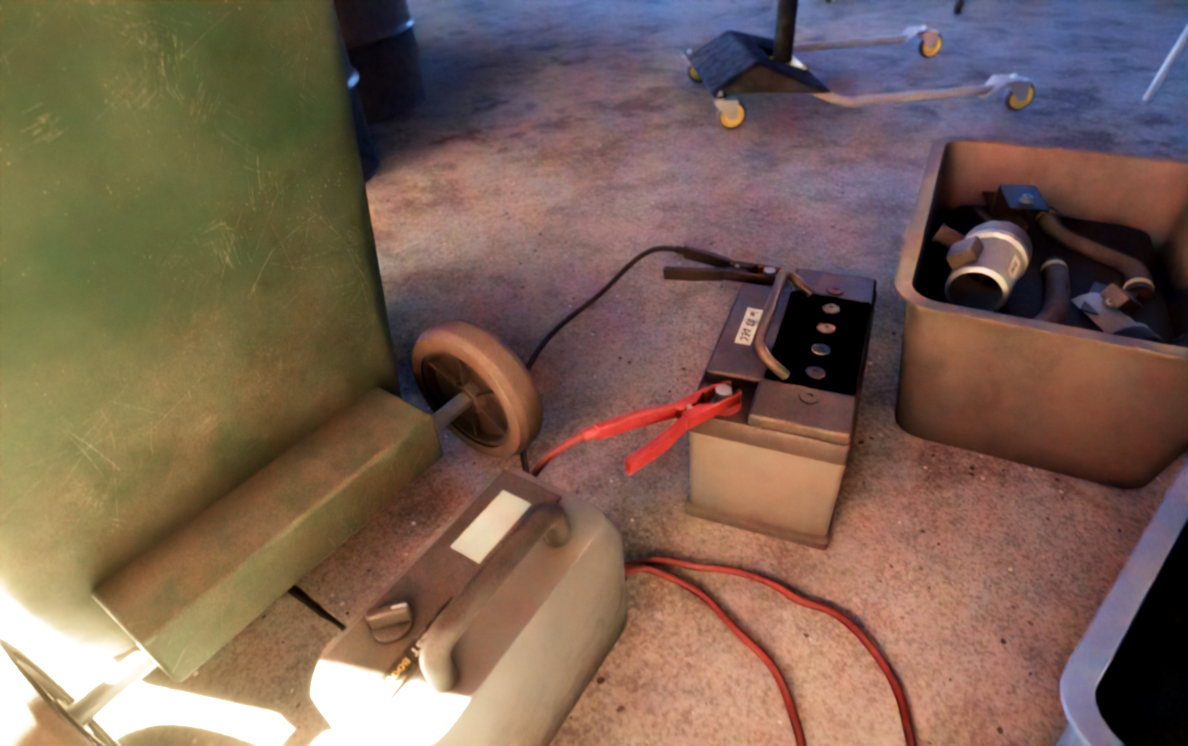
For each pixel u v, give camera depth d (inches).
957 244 32.91
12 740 19.74
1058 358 29.75
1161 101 71.55
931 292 46.75
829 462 28.20
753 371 30.39
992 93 69.11
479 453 37.55
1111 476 33.01
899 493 33.98
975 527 32.21
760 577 30.39
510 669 21.08
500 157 68.79
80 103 18.74
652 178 63.22
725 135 70.25
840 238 53.26
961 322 30.53
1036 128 67.80
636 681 27.43
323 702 20.87
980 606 29.13
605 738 25.81
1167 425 29.82
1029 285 36.39
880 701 26.33
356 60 73.99
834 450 27.70
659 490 34.93
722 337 32.39
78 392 21.98
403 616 21.31
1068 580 29.84
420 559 23.61
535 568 23.20
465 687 20.17
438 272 52.37
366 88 76.01
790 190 59.99
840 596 29.84
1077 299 34.96
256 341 26.78
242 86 22.15
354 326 30.79
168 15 19.58
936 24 98.14
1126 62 81.49
